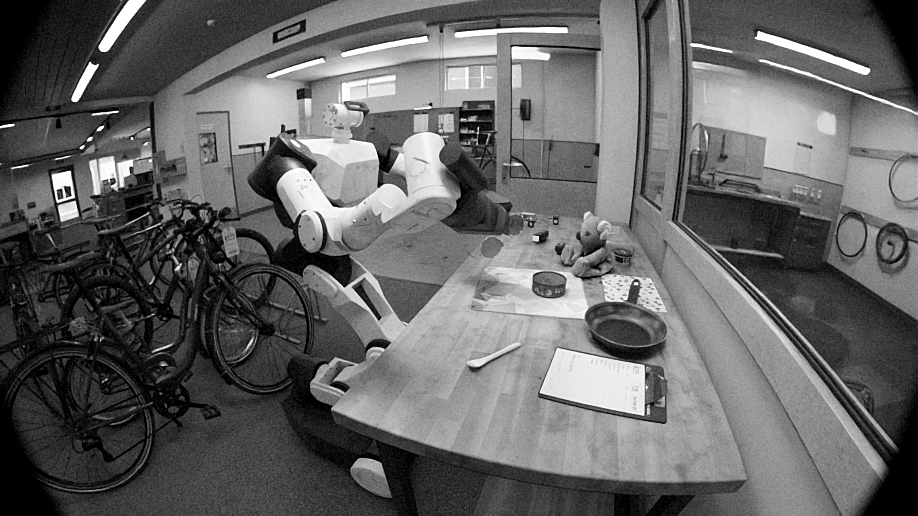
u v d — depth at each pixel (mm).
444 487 1052
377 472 928
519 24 3645
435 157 446
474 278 1024
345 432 1114
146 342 1174
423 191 425
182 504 731
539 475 388
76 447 710
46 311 1684
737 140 3022
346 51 4568
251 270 1430
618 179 1883
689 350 609
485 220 565
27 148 3124
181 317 1364
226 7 1668
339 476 1062
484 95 5652
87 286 1101
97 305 742
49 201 5649
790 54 1917
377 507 946
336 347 1929
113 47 1450
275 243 3979
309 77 6203
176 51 2134
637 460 374
